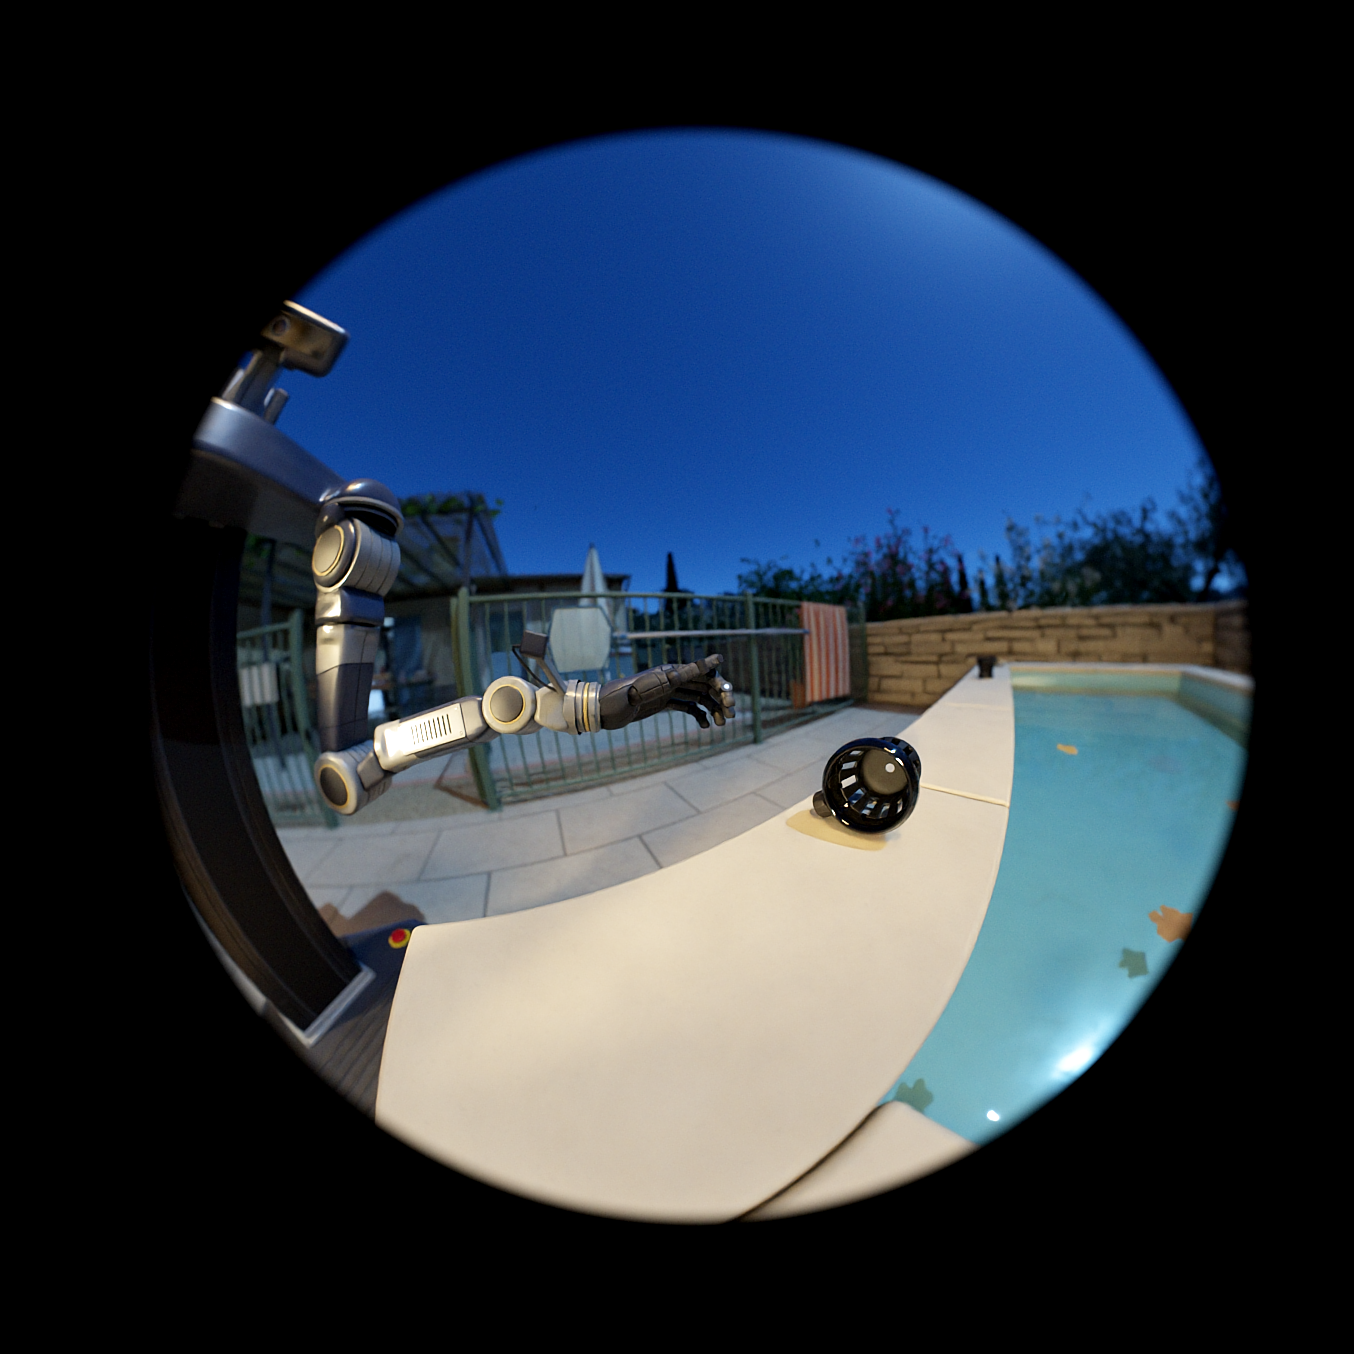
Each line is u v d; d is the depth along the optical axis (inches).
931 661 91.31
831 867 8.15
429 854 28.62
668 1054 2.61
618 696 11.56
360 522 6.76
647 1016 3.54
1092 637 37.45
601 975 4.61
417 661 167.65
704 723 13.82
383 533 8.58
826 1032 2.69
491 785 45.42
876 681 114.05
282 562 44.79
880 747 9.14
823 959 4.66
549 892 26.63
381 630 208.33
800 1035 2.77
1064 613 44.86
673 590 758.36
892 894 6.14
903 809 8.26
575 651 53.38
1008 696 24.24
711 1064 2.36
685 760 73.22
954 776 11.86
